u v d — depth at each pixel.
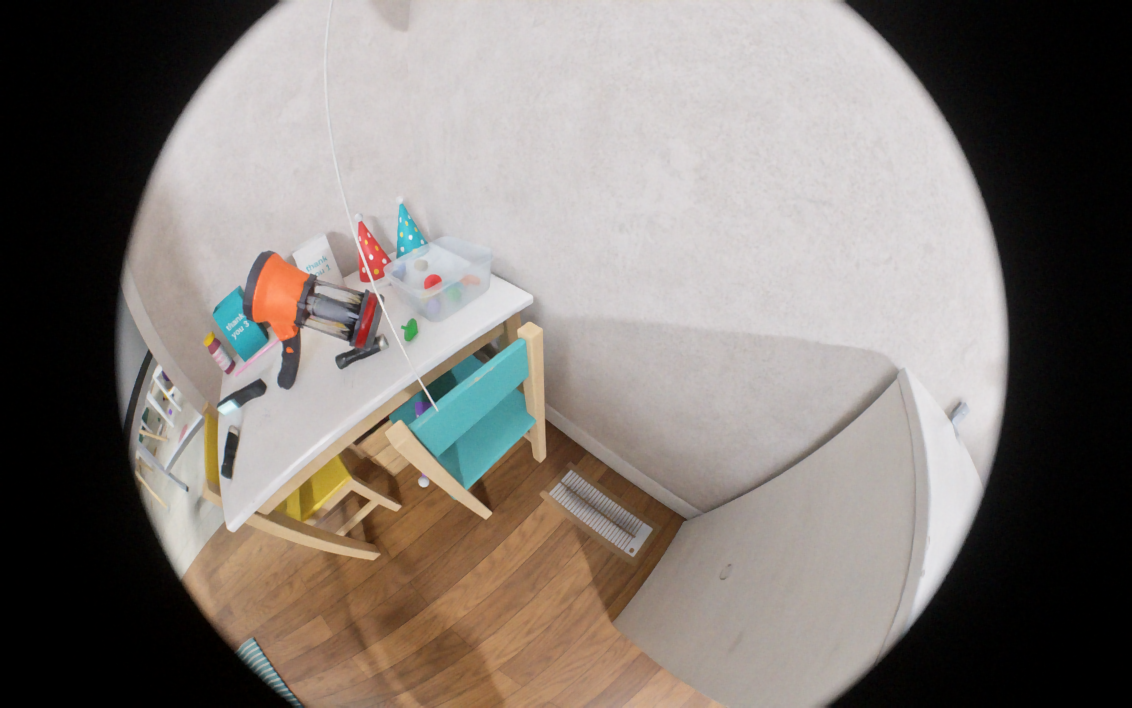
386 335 0.406
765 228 0.213
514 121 0.327
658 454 0.564
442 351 0.387
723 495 0.480
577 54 0.204
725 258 0.264
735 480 0.432
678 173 0.243
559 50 0.209
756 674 0.060
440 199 0.589
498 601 0.467
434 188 0.580
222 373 0.319
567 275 0.456
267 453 0.220
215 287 0.250
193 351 0.216
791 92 0.105
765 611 0.133
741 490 0.433
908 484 0.065
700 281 0.302
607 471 0.745
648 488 0.669
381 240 0.621
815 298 0.206
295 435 0.254
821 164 0.131
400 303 0.471
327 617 0.288
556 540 0.598
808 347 0.236
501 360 0.366
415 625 0.373
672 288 0.336
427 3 0.188
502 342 0.565
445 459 0.478
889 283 0.126
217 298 0.264
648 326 0.399
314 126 0.290
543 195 0.387
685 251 0.295
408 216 0.553
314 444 0.253
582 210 0.359
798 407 0.276
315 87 0.219
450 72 0.317
